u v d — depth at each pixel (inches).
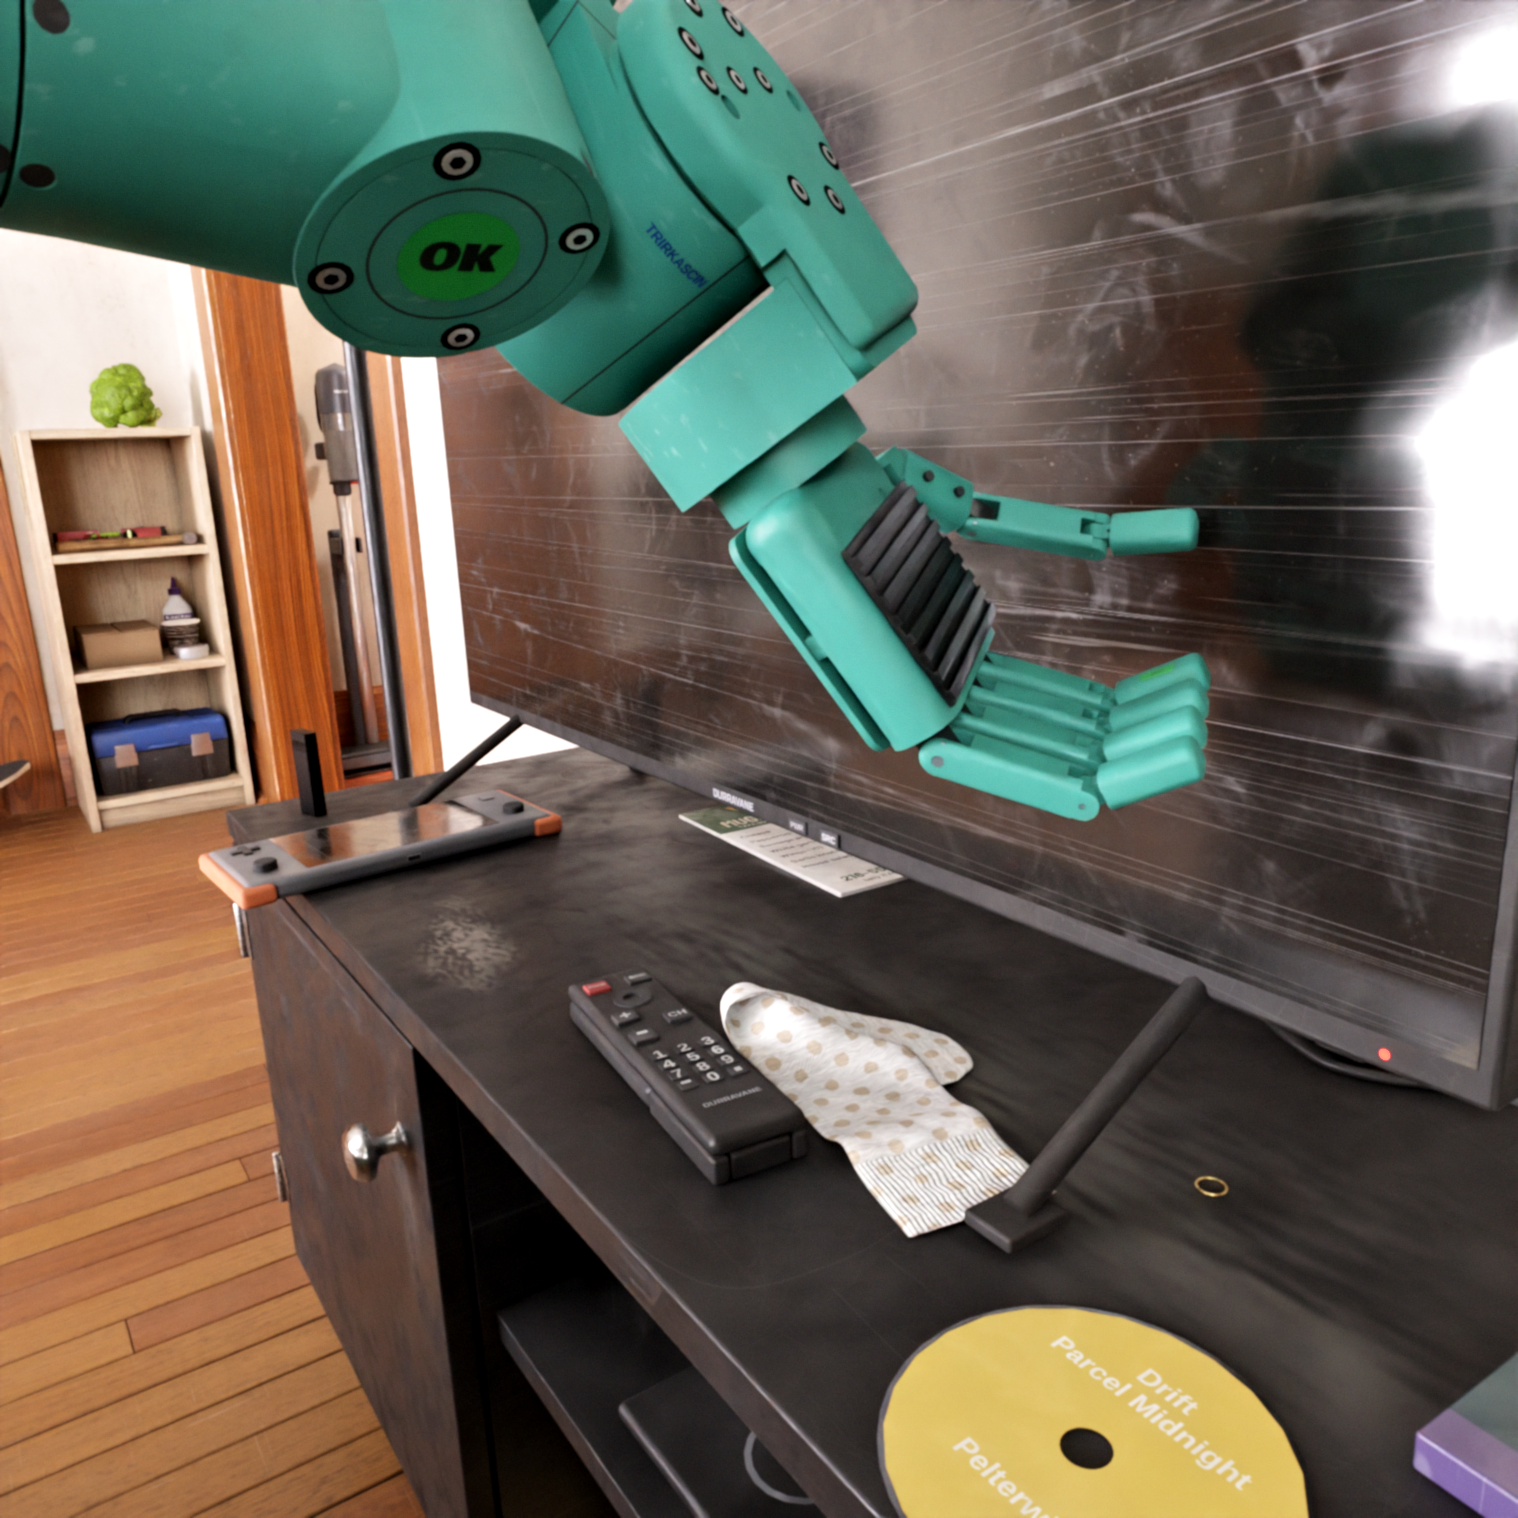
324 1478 38.89
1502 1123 19.79
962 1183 18.54
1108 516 17.53
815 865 32.57
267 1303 47.04
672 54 11.93
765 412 13.54
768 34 23.38
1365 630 15.55
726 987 25.75
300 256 10.73
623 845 35.15
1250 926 17.77
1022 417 19.72
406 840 34.25
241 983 75.88
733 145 12.07
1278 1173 18.69
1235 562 16.94
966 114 19.60
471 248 11.40
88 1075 65.19
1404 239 14.33
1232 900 17.95
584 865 33.58
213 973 77.50
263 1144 57.97
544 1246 28.54
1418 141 14.02
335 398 115.49
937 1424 14.10
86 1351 44.84
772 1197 18.55
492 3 10.81
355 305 11.57
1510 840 14.53
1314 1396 14.39
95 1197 54.26
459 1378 28.00
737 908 30.09
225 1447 40.32
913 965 26.49
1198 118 16.25
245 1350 44.60
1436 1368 14.75
